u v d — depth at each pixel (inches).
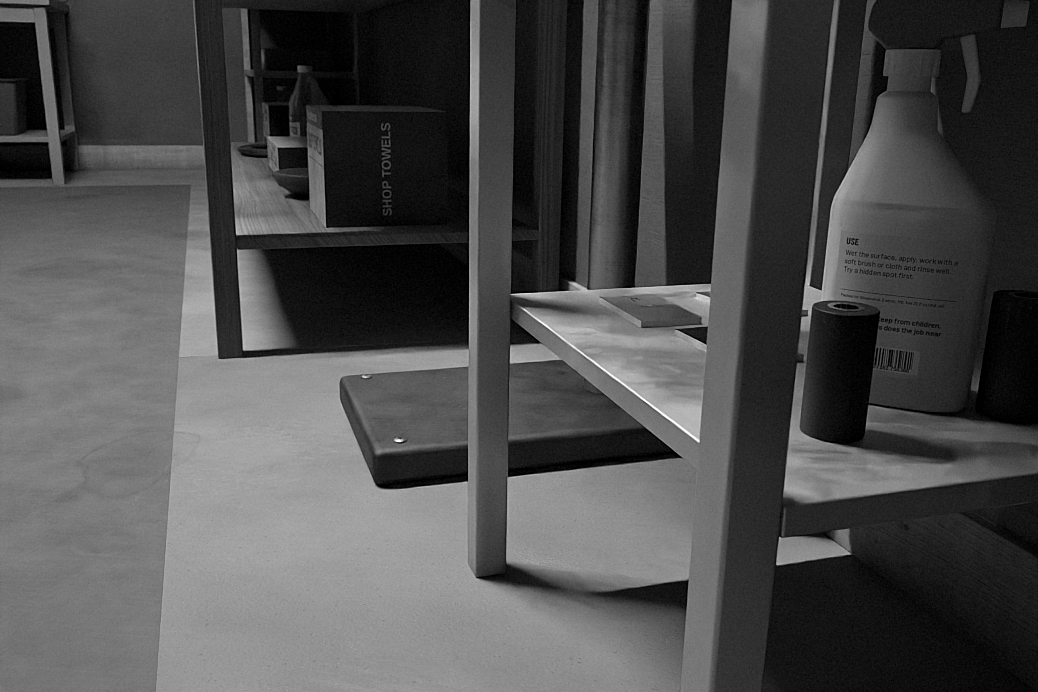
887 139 24.94
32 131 178.26
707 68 53.36
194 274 97.38
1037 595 33.13
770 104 17.38
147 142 191.62
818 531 20.51
